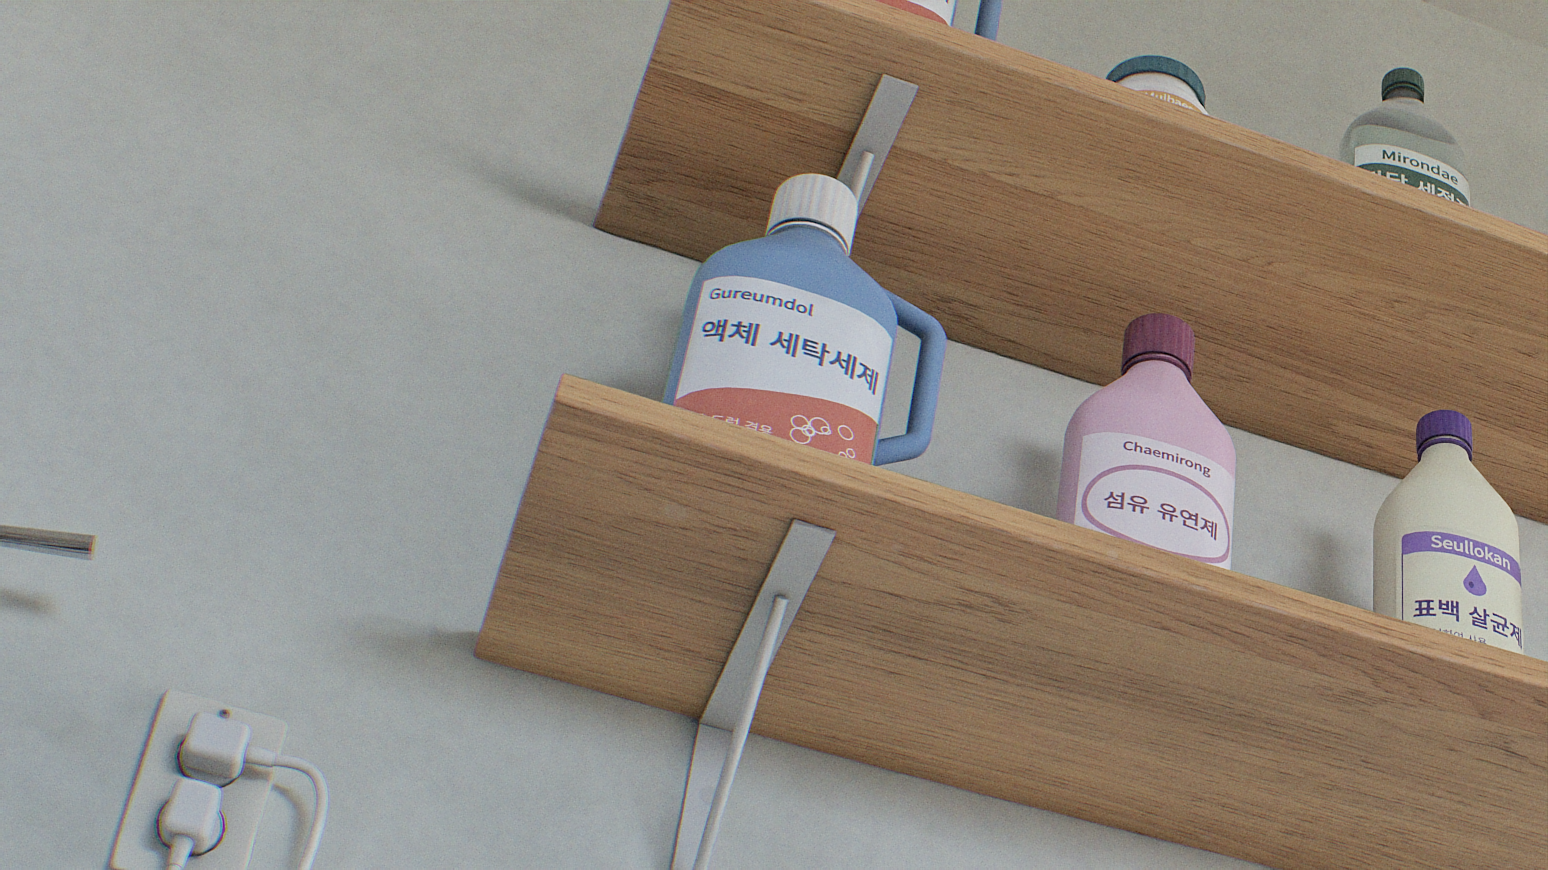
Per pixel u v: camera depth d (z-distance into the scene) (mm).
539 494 1302
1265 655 1421
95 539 1274
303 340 1489
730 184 1622
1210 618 1393
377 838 1325
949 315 1724
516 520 1320
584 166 1680
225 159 1537
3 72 1488
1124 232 1665
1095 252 1679
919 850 1491
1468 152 2142
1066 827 1551
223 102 1562
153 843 1247
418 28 1680
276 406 1452
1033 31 1977
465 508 1478
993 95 1568
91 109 1507
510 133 1665
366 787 1340
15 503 1327
